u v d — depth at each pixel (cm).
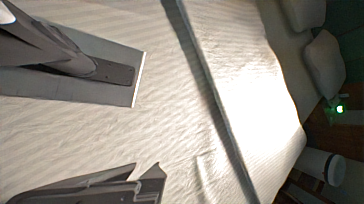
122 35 25.0
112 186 6.2
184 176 32.9
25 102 18.9
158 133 29.2
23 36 10.0
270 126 47.8
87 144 22.7
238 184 43.8
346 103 112.4
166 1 29.3
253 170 43.1
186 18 29.1
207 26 31.8
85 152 22.5
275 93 48.9
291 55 67.0
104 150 24.0
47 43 11.2
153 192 6.3
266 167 47.1
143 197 5.8
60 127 20.8
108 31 23.8
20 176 18.5
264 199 46.6
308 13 54.9
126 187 6.1
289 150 56.1
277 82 48.4
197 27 30.3
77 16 21.6
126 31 25.4
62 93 20.2
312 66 72.5
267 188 47.6
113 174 9.1
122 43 25.0
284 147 53.8
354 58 81.0
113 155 24.7
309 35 79.3
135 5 26.1
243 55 39.0
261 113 44.6
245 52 39.4
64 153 21.1
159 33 28.7
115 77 23.0
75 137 21.8
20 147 18.7
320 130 152.0
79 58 17.4
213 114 37.4
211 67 32.8
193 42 31.7
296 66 70.5
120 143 25.3
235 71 37.3
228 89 36.1
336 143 150.1
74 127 21.7
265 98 45.6
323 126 143.8
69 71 18.4
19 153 18.6
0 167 17.6
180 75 31.6
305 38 76.1
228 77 36.0
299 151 61.2
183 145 32.5
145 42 27.2
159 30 28.7
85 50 21.5
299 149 61.3
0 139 17.7
